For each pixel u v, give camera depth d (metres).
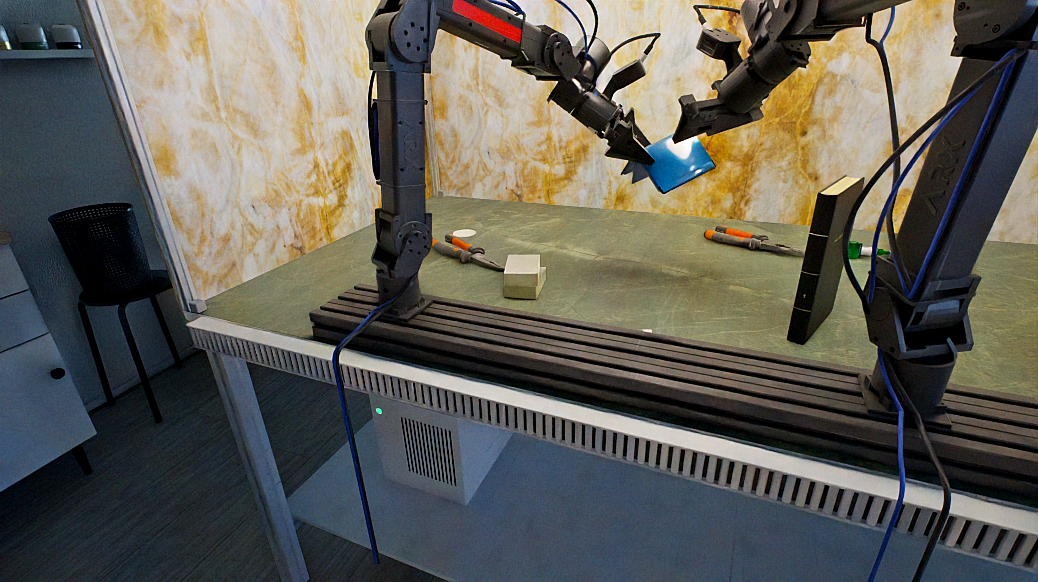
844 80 1.076
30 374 1.388
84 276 1.670
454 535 1.081
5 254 1.307
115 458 1.668
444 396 0.683
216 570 1.287
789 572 0.980
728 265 1.009
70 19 1.705
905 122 1.063
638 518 1.104
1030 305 0.819
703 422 0.587
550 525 1.095
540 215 1.359
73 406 1.494
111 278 1.686
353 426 1.773
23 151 1.635
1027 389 0.626
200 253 0.922
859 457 0.530
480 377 0.688
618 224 1.267
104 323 1.919
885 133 1.083
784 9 0.614
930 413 0.519
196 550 1.342
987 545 0.470
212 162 0.919
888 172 1.108
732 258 1.041
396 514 1.135
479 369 0.694
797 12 0.598
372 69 0.674
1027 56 0.374
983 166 0.427
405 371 0.713
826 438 0.537
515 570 1.003
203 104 0.889
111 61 0.738
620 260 1.051
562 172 1.404
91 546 1.364
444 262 1.074
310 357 0.764
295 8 1.033
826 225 0.663
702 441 0.567
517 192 1.482
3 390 1.338
